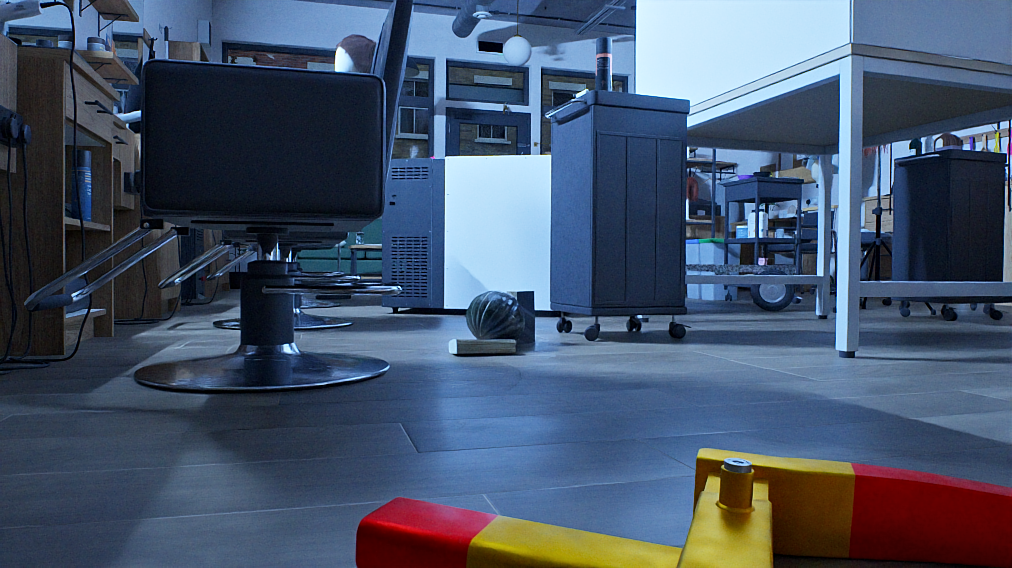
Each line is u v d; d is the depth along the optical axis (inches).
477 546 18.78
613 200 94.36
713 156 230.69
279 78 53.82
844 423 45.72
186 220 58.60
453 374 65.29
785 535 24.35
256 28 299.58
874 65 78.62
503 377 63.81
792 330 113.24
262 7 299.98
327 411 48.36
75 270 55.23
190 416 46.15
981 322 132.46
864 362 75.26
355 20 310.73
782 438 41.63
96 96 86.34
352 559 24.09
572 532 19.80
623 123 94.56
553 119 105.05
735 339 98.58
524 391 56.82
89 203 87.85
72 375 61.91
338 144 55.11
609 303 94.48
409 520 20.14
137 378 58.16
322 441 40.17
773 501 24.47
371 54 116.25
